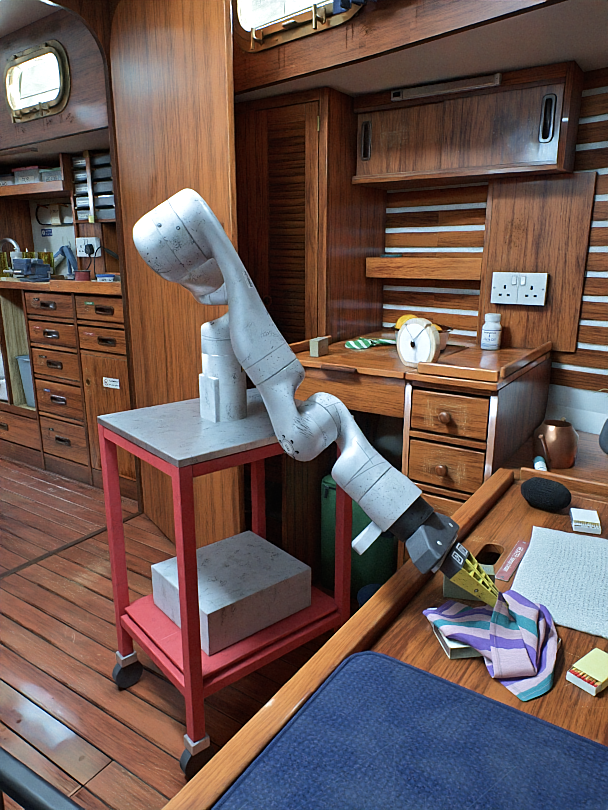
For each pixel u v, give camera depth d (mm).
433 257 1909
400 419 2058
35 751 1259
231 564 1380
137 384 2214
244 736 578
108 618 1711
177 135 1611
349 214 1801
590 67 1462
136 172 1908
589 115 1505
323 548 1830
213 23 1363
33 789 666
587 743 541
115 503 1317
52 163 3054
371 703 582
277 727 590
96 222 2711
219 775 535
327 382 1505
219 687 1180
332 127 1658
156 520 2258
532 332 1677
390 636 761
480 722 560
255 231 1849
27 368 2839
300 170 1719
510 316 1702
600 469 1342
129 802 1142
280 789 490
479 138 1557
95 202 2706
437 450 1372
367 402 1451
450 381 1306
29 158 2890
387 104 1671
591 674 675
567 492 1104
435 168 1654
